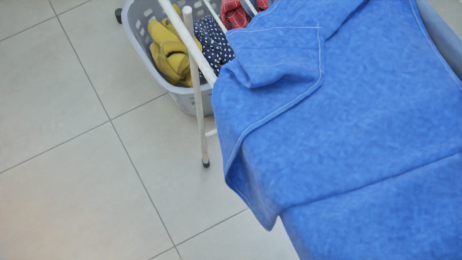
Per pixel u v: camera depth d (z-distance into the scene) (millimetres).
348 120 1079
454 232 954
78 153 2114
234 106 1098
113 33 2309
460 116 1060
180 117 2145
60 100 2205
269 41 1136
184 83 2052
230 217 1986
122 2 2365
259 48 1130
